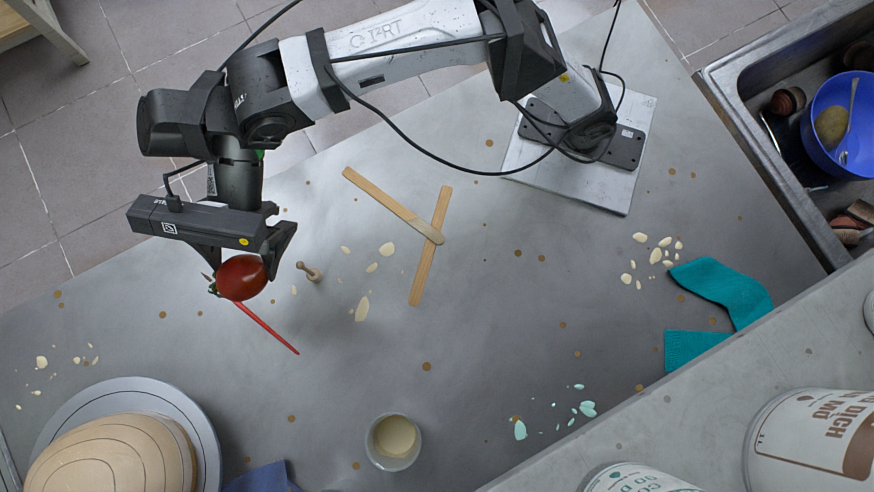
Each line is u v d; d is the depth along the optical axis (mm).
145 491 629
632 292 849
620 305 845
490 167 889
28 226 1723
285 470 767
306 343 825
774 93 1196
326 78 484
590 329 836
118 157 1776
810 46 1080
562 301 845
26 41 1861
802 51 1083
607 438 373
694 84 926
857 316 393
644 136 881
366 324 833
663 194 884
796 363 385
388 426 799
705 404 378
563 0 1924
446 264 854
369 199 874
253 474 782
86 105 1813
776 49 978
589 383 819
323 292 842
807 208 915
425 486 785
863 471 268
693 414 377
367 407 807
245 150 562
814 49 1125
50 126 1796
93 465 613
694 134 907
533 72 535
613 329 837
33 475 626
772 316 394
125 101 1818
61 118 1802
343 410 806
